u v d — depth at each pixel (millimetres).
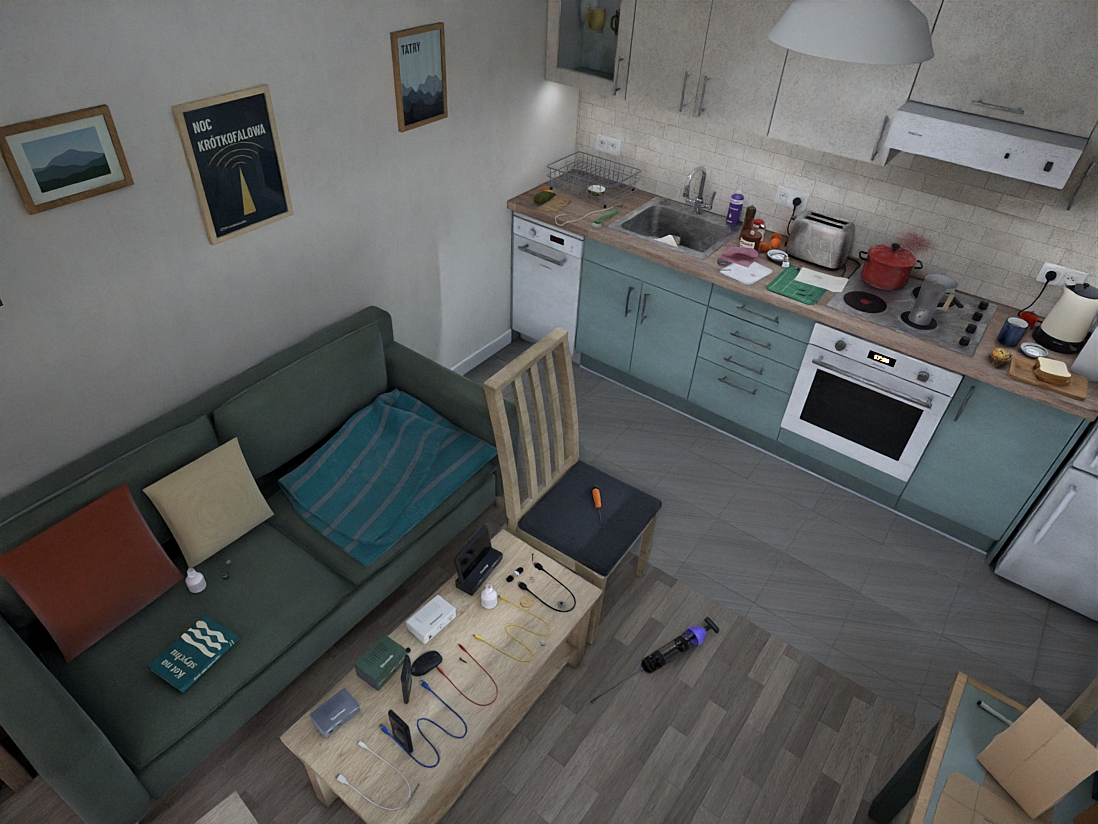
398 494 2691
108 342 2314
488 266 3834
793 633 2832
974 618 2924
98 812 1921
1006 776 1646
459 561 2350
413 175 3105
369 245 3067
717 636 2807
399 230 3176
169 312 2444
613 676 2656
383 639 2191
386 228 3106
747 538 3204
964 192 2975
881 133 2723
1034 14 2317
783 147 3330
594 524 2620
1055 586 2916
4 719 1836
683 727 2516
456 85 3088
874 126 2764
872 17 1628
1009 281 3041
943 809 1628
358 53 2622
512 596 2409
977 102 2492
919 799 1645
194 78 2187
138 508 2309
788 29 1728
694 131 3554
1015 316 3027
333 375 2781
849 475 3418
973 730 1779
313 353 2778
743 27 2871
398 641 2260
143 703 2055
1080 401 2579
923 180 3046
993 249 3016
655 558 3093
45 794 2257
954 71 2522
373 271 3152
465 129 3248
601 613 2865
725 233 3601
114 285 2253
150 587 2260
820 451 3371
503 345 4268
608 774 2380
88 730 1820
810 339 3064
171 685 2092
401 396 3110
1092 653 2820
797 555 3140
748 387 3437
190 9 2095
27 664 1948
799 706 2595
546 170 3898
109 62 1983
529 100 3531
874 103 2724
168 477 2307
